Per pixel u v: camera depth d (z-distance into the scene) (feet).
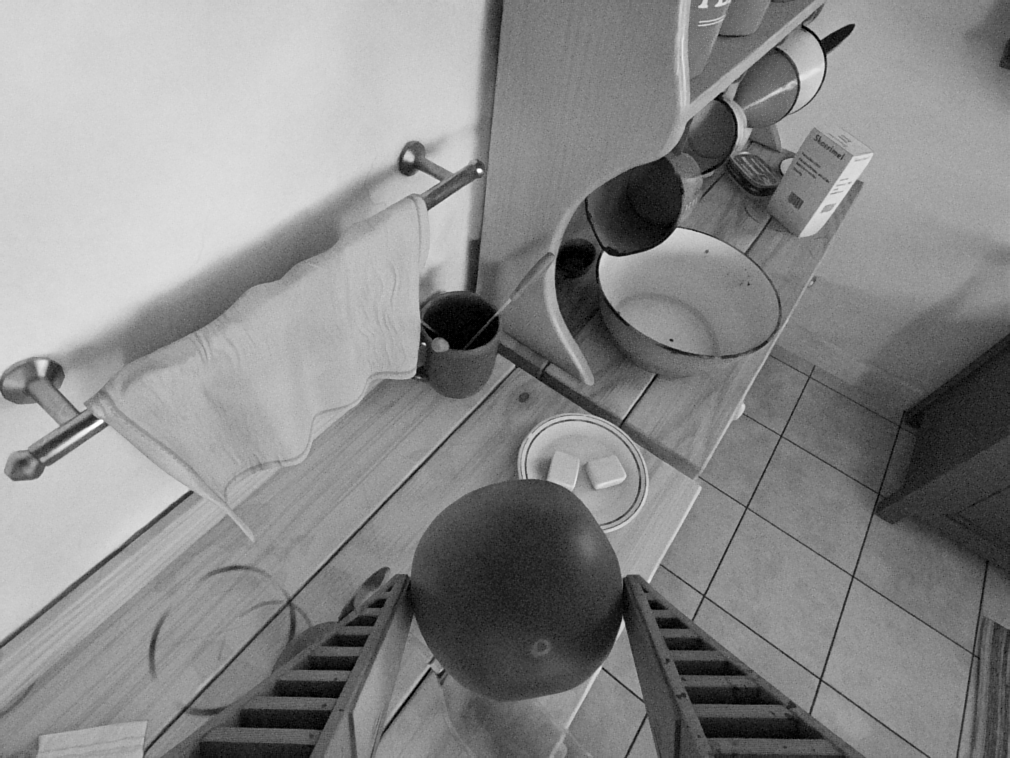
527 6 1.359
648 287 2.495
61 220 0.896
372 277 1.332
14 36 0.727
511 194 1.781
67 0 0.752
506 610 0.430
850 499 5.097
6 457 1.037
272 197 1.225
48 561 1.261
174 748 0.322
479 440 1.900
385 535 1.668
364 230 1.280
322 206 1.368
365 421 1.905
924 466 4.805
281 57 1.060
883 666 4.220
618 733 3.794
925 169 4.426
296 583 1.560
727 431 5.441
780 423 5.561
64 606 1.324
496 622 0.430
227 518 1.654
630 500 1.775
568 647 0.442
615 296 2.422
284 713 0.355
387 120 1.390
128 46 0.842
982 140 4.099
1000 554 4.471
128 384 0.964
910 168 4.484
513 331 2.238
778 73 2.233
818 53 2.429
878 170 4.632
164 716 1.342
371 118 1.342
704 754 0.307
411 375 1.674
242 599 1.521
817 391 5.868
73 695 1.350
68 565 1.319
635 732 3.807
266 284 1.133
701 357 1.909
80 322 1.015
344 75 1.205
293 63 1.088
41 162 0.830
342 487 1.749
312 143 1.235
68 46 0.781
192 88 0.954
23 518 1.143
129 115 0.895
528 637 0.432
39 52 0.758
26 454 0.883
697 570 4.552
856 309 5.475
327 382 1.458
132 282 1.059
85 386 1.094
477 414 1.965
